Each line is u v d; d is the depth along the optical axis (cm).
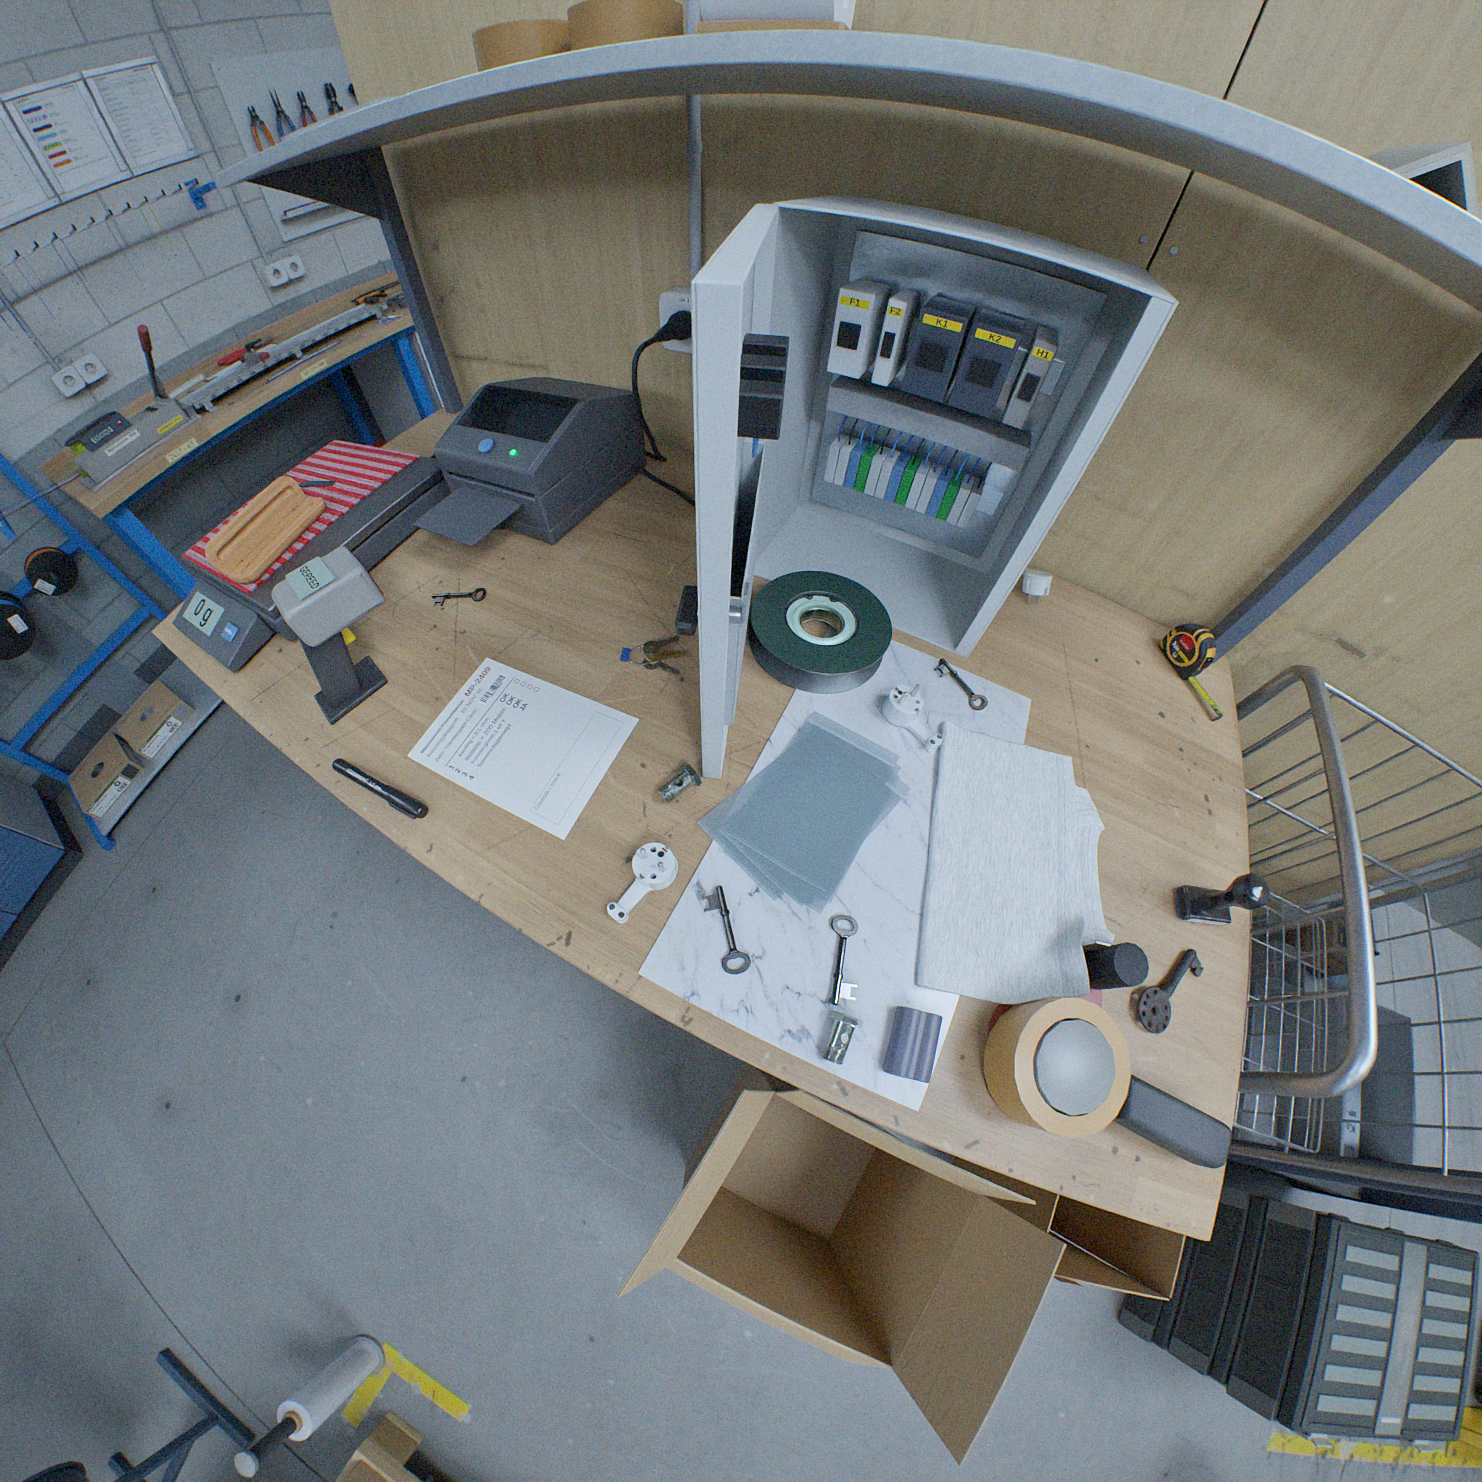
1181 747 50.6
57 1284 59.7
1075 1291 76.8
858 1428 64.8
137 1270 67.8
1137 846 44.5
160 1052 98.4
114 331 99.9
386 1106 99.6
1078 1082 29.5
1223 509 46.8
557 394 58.5
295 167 42.5
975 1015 37.2
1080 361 38.7
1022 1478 54.5
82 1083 89.6
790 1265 68.8
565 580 62.5
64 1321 55.1
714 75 24.4
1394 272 21.2
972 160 33.7
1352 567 41.1
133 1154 83.0
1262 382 35.0
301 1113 96.2
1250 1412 52.2
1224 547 49.9
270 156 33.2
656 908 42.1
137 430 93.5
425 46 37.1
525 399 68.6
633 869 41.2
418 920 124.2
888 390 49.1
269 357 119.2
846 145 37.1
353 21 34.5
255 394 110.9
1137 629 60.4
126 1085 92.0
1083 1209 79.8
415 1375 67.6
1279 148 12.3
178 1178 82.5
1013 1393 65.9
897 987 38.5
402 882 129.4
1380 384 27.8
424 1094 102.0
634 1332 77.0
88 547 120.0
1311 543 40.2
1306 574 42.0
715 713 37.9
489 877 43.1
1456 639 36.8
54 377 89.4
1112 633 59.8
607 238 55.4
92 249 81.4
